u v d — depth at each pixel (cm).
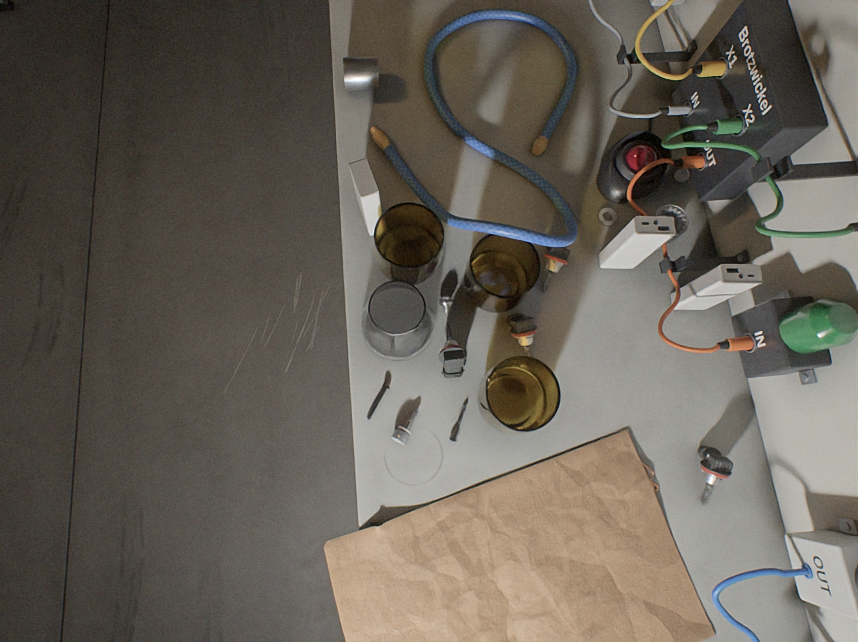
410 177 67.9
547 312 65.7
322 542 136.3
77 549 134.1
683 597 57.5
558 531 58.9
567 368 63.9
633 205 63.8
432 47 74.0
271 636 130.3
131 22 176.5
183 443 141.7
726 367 64.5
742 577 50.7
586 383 63.5
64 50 172.9
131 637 129.3
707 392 63.6
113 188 160.5
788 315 51.2
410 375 63.2
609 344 64.8
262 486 139.4
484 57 75.3
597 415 62.5
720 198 63.0
